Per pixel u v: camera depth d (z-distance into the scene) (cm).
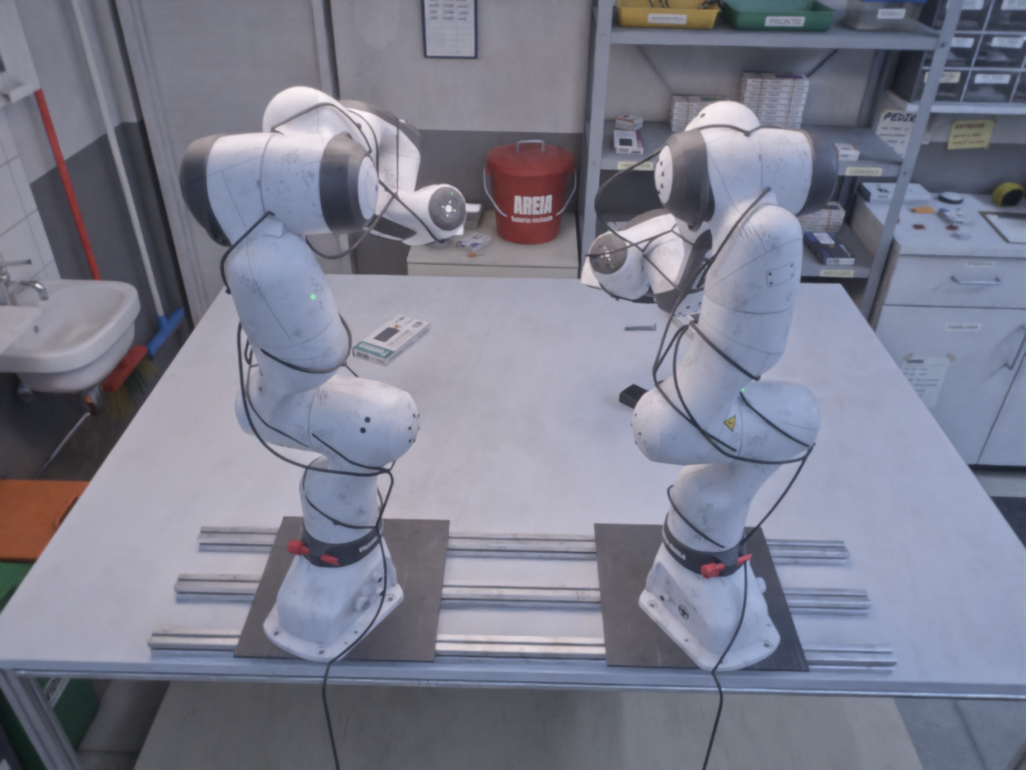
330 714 182.3
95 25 251.8
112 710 207.9
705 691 123.0
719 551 116.1
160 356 303.1
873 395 180.4
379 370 186.6
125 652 121.6
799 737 178.9
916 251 236.3
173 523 144.4
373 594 122.5
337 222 87.6
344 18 248.7
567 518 146.7
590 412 173.9
